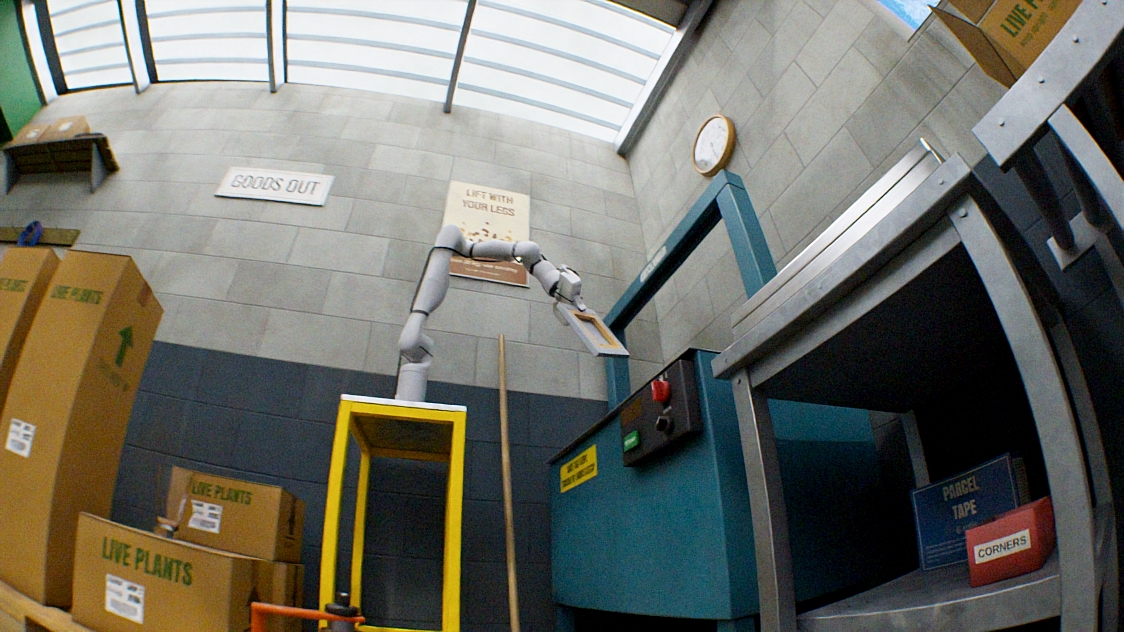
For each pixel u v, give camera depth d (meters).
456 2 2.002
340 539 1.369
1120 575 0.237
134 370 0.872
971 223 0.319
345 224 1.929
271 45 1.890
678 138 2.208
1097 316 0.401
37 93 1.375
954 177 0.321
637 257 2.421
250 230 1.752
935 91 0.776
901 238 0.405
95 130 1.632
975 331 0.513
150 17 1.566
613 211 2.536
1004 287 0.282
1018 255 0.394
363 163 2.128
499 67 2.418
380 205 2.039
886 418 0.963
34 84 1.294
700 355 0.873
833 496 0.831
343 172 2.062
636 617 1.557
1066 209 0.460
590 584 1.179
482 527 1.551
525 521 1.610
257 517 0.975
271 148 1.990
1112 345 0.362
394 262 1.923
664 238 2.276
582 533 1.291
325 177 2.001
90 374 0.667
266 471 1.375
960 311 0.463
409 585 1.377
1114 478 0.321
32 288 0.625
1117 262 0.313
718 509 0.738
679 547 0.826
